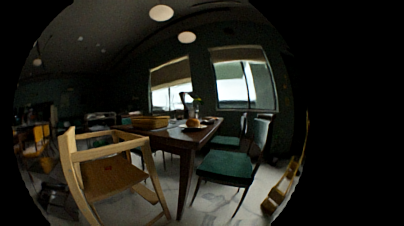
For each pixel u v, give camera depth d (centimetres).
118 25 127.7
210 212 47.1
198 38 151.9
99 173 37.1
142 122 55.8
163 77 241.4
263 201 21.1
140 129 56.4
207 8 66.7
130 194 78.7
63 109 310.3
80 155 18.9
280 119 65.0
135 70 319.5
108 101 531.7
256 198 33.9
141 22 134.6
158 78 253.5
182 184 40.0
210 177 48.0
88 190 23.2
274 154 66.3
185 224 40.8
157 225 42.1
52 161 38.3
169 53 213.3
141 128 60.7
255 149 102.1
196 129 48.1
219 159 62.2
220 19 87.7
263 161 85.1
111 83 496.8
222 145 96.6
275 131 75.3
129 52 269.6
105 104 517.7
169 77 228.7
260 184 47.5
